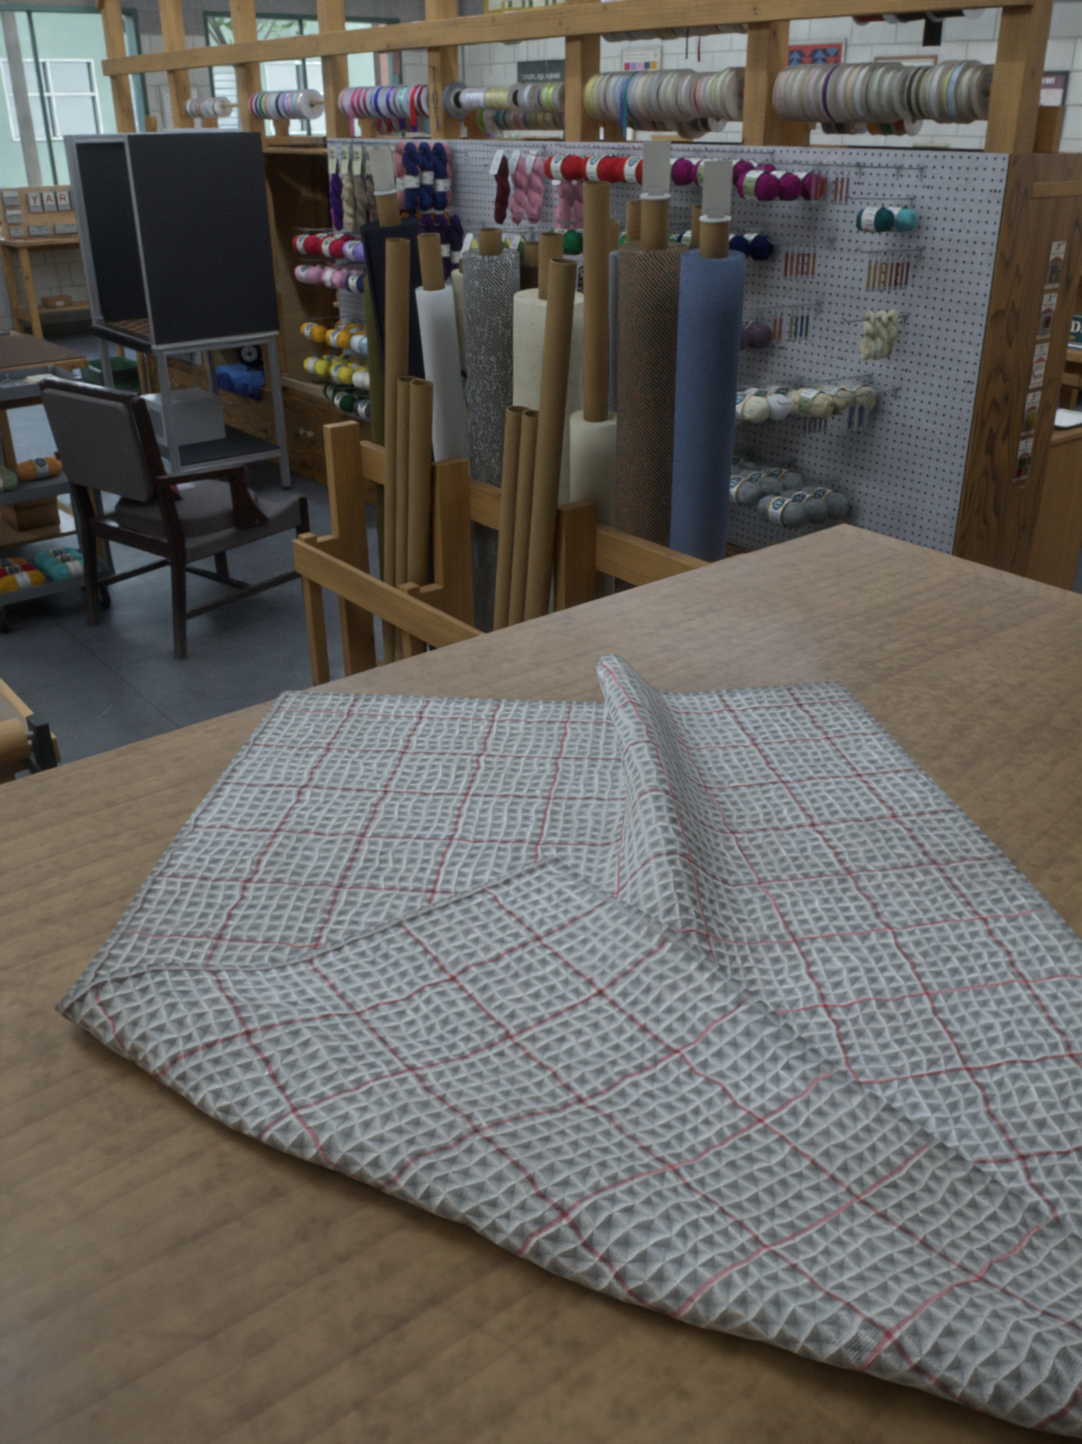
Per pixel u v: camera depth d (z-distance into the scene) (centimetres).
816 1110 30.4
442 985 34.9
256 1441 23.2
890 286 319.1
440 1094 30.2
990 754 48.4
